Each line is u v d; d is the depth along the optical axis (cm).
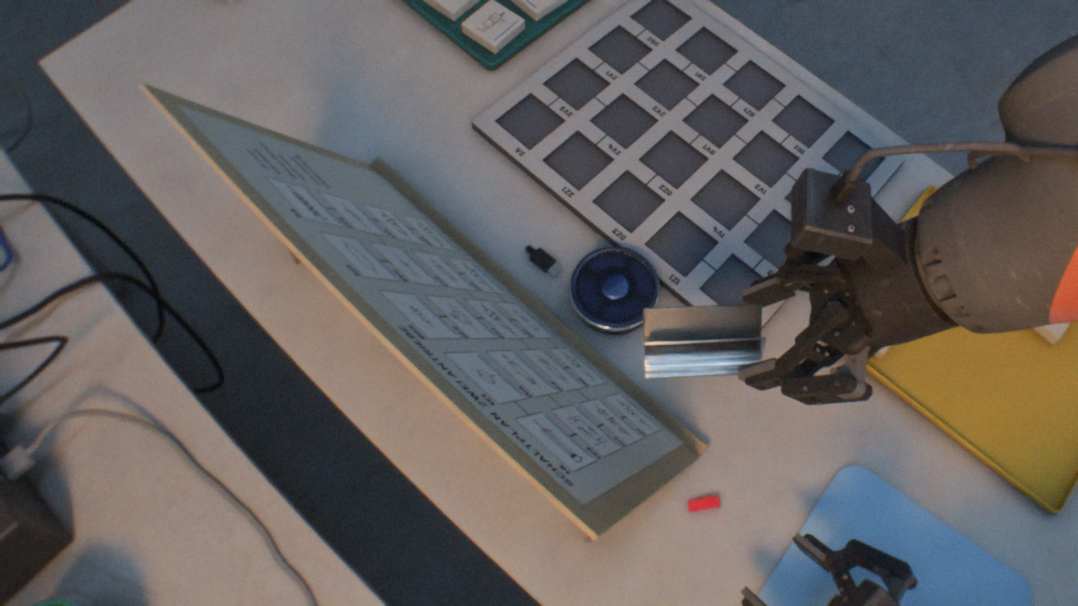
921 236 49.7
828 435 81.8
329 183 69.7
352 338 78.5
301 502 136.7
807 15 215.9
